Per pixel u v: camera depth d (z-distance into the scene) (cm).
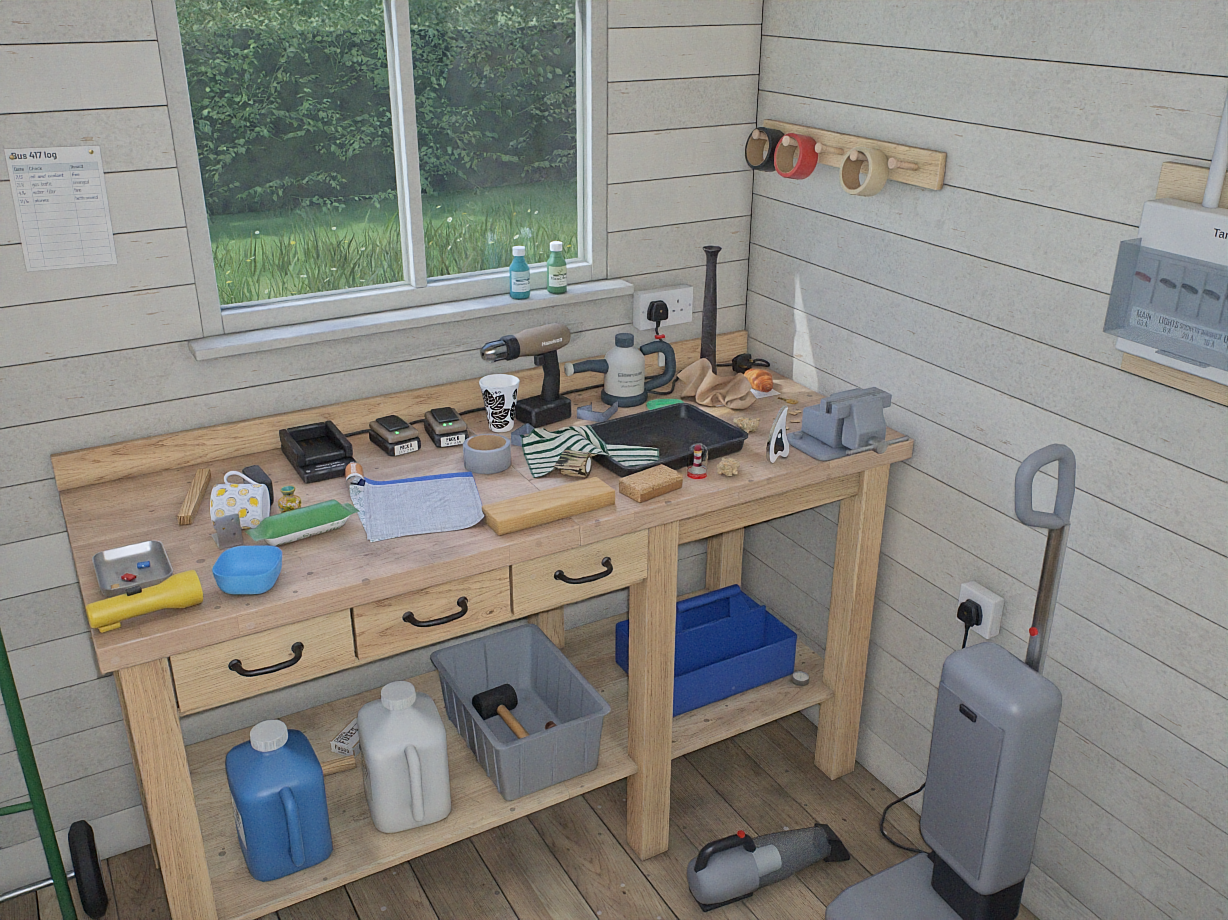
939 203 213.3
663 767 235.1
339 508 191.9
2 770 224.0
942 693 204.1
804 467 218.8
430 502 202.8
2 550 208.5
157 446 213.9
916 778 254.4
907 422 233.3
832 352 250.3
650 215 252.7
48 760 228.1
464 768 233.8
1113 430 189.0
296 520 187.5
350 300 225.0
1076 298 190.2
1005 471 212.1
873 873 239.9
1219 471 173.4
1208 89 162.8
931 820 214.7
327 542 189.8
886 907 221.8
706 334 258.3
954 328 216.3
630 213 249.9
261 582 171.5
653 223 253.9
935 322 220.5
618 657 266.8
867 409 217.4
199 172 202.0
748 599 276.6
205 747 239.8
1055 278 193.2
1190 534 180.0
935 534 232.7
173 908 186.6
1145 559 188.5
